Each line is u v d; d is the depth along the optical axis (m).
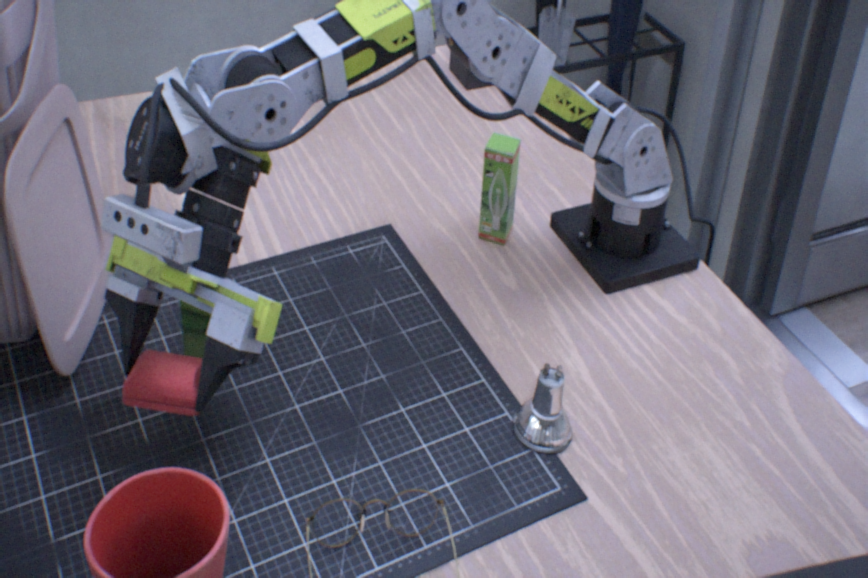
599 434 1.051
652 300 1.226
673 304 1.223
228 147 0.945
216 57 0.951
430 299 1.195
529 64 1.062
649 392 1.104
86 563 0.892
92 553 0.776
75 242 1.091
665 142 2.682
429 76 1.625
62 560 0.893
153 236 0.877
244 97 0.908
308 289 1.194
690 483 1.010
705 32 2.533
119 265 0.993
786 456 1.047
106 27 2.252
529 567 0.920
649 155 1.207
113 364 1.079
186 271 0.935
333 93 0.949
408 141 1.469
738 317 1.212
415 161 1.429
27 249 0.967
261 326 0.926
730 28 2.388
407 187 1.378
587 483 1.000
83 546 0.905
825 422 1.089
